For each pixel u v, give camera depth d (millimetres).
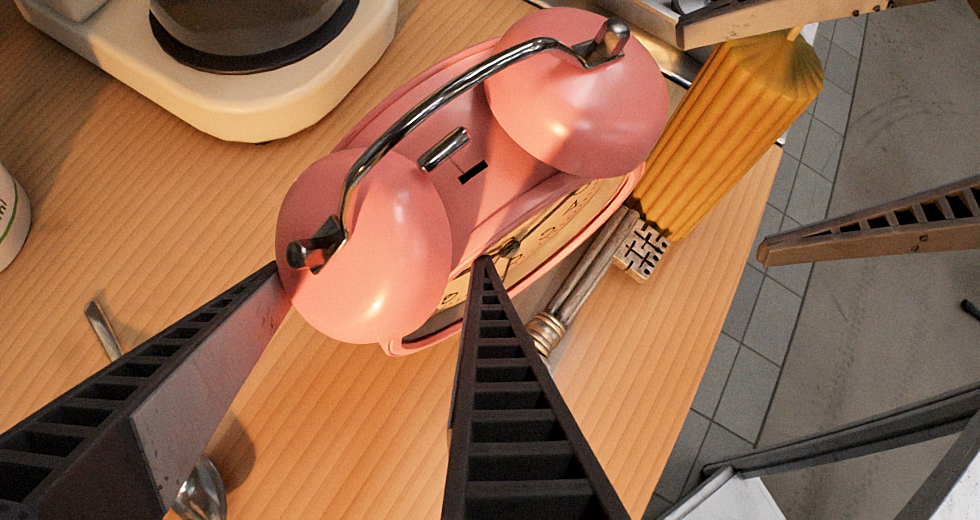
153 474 93
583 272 324
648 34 428
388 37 368
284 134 336
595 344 327
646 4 392
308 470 279
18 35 352
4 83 335
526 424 88
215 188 329
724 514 1034
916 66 1896
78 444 82
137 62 310
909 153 1699
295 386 294
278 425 285
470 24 405
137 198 319
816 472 1244
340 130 356
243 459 276
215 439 277
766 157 399
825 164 1608
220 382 122
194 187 327
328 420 290
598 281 328
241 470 274
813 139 1638
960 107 1859
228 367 126
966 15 2147
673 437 312
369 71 376
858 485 1244
